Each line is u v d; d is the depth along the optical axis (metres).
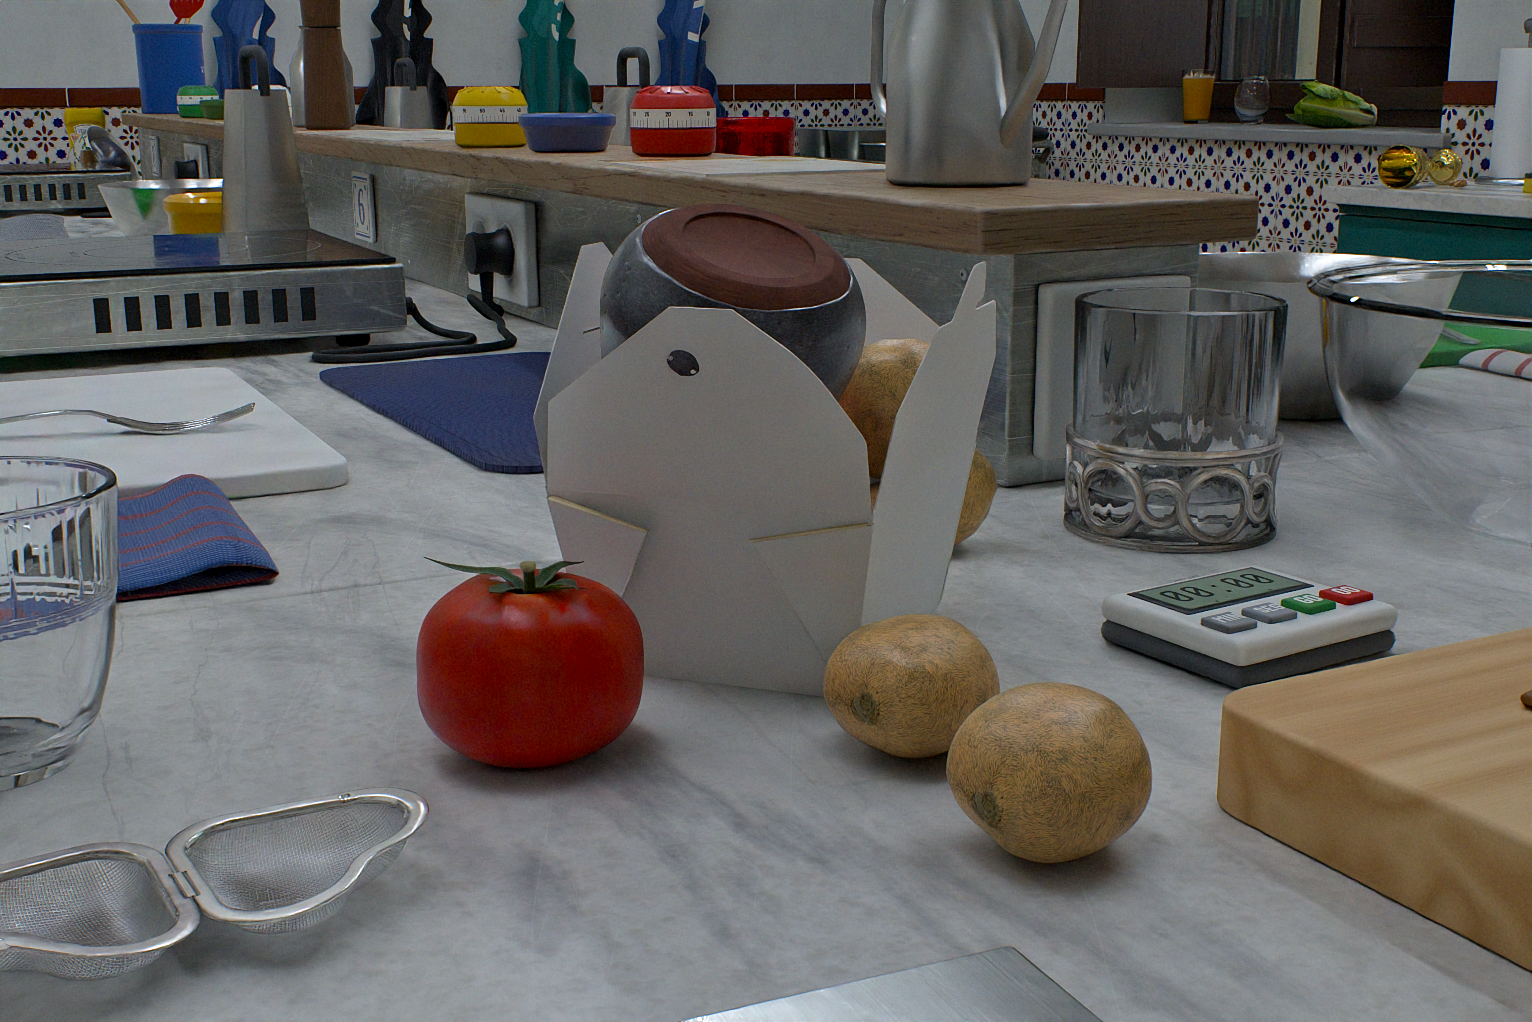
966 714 0.491
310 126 2.121
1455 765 0.422
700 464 0.541
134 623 0.639
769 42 5.083
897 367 0.613
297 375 1.178
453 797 0.482
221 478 0.823
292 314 1.263
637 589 0.568
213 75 4.422
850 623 0.543
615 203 1.244
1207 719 0.537
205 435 0.917
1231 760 0.462
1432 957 0.392
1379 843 0.419
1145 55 4.344
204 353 1.276
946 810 0.471
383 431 0.987
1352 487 0.839
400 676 0.580
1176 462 0.715
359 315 1.284
